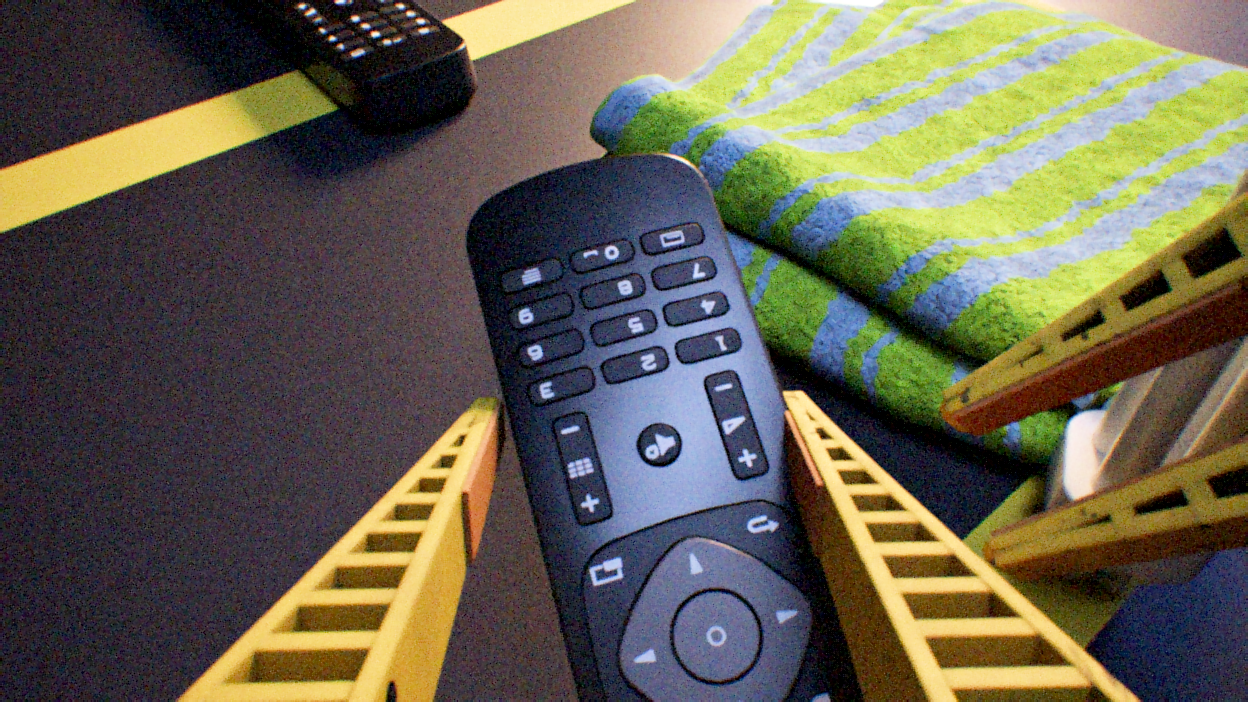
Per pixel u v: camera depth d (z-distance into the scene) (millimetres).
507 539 236
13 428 256
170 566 228
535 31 415
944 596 113
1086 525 125
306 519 238
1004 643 104
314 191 332
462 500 143
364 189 334
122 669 210
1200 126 317
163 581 225
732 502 167
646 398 174
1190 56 354
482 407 177
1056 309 236
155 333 282
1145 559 126
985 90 330
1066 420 238
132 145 348
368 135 357
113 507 239
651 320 179
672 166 192
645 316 180
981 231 266
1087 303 136
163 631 217
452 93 361
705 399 174
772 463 170
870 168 290
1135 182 292
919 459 257
